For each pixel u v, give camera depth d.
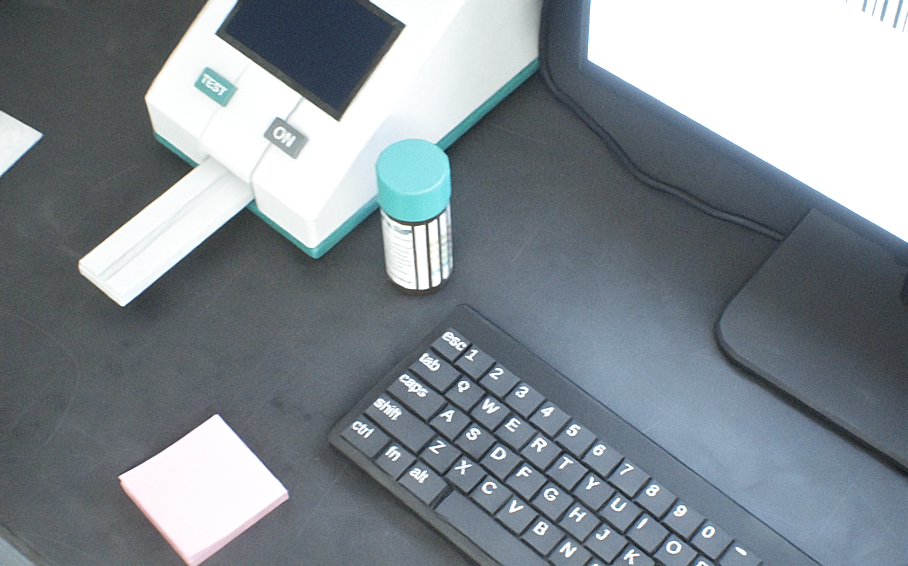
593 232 1.211
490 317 1.173
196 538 1.069
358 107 1.153
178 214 1.188
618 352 1.154
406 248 1.137
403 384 1.120
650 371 1.145
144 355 1.163
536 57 1.278
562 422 1.097
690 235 1.207
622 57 1.094
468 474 1.082
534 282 1.188
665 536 1.051
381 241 1.212
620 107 1.276
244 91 1.187
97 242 1.218
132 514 1.095
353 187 1.171
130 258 1.167
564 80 1.292
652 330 1.163
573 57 1.305
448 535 1.066
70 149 1.268
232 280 1.196
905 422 1.103
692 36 1.033
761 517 1.081
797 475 1.097
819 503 1.085
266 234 1.218
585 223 1.216
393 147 1.109
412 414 1.112
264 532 1.085
